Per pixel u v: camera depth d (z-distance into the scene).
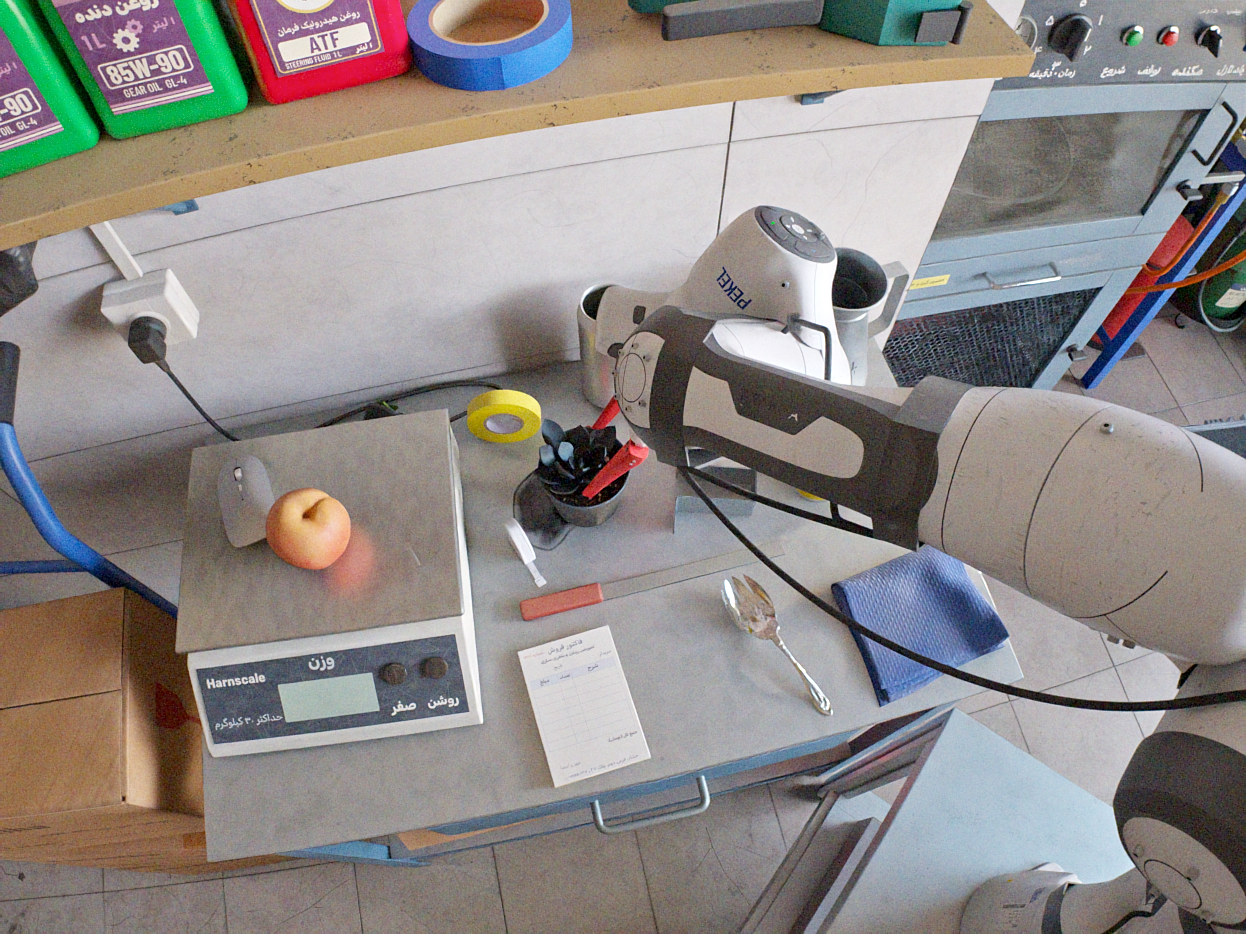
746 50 0.518
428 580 0.773
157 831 0.921
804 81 0.514
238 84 0.481
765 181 0.820
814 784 1.548
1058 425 0.361
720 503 0.885
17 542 1.091
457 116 0.487
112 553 1.186
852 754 1.400
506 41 0.486
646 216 0.830
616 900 1.449
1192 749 0.297
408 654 0.766
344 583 0.772
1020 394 0.390
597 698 0.803
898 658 0.818
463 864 1.484
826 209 0.876
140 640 0.832
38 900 1.418
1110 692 1.613
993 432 0.376
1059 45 0.892
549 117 0.500
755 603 0.855
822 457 0.423
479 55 0.479
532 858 1.490
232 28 0.471
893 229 0.929
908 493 0.389
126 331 0.743
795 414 0.436
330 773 0.775
